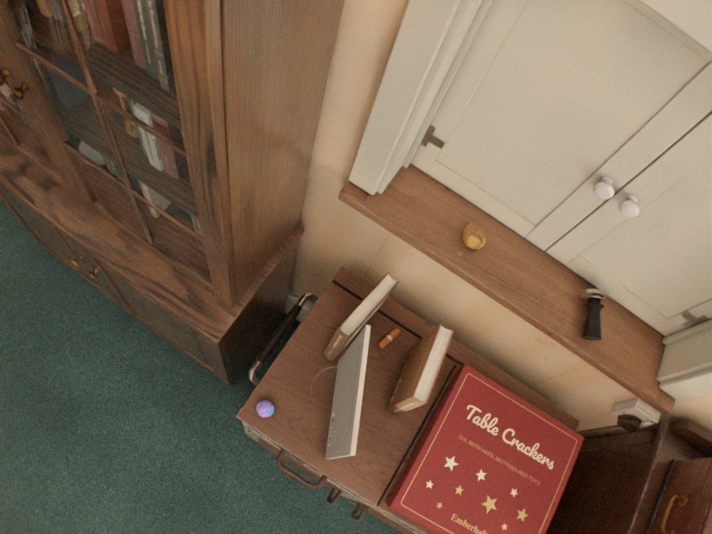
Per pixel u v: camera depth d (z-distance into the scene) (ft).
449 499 3.226
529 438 3.486
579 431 4.181
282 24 1.701
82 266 4.814
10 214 5.895
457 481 3.280
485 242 3.277
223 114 1.743
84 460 5.091
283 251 3.896
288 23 1.737
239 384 5.761
